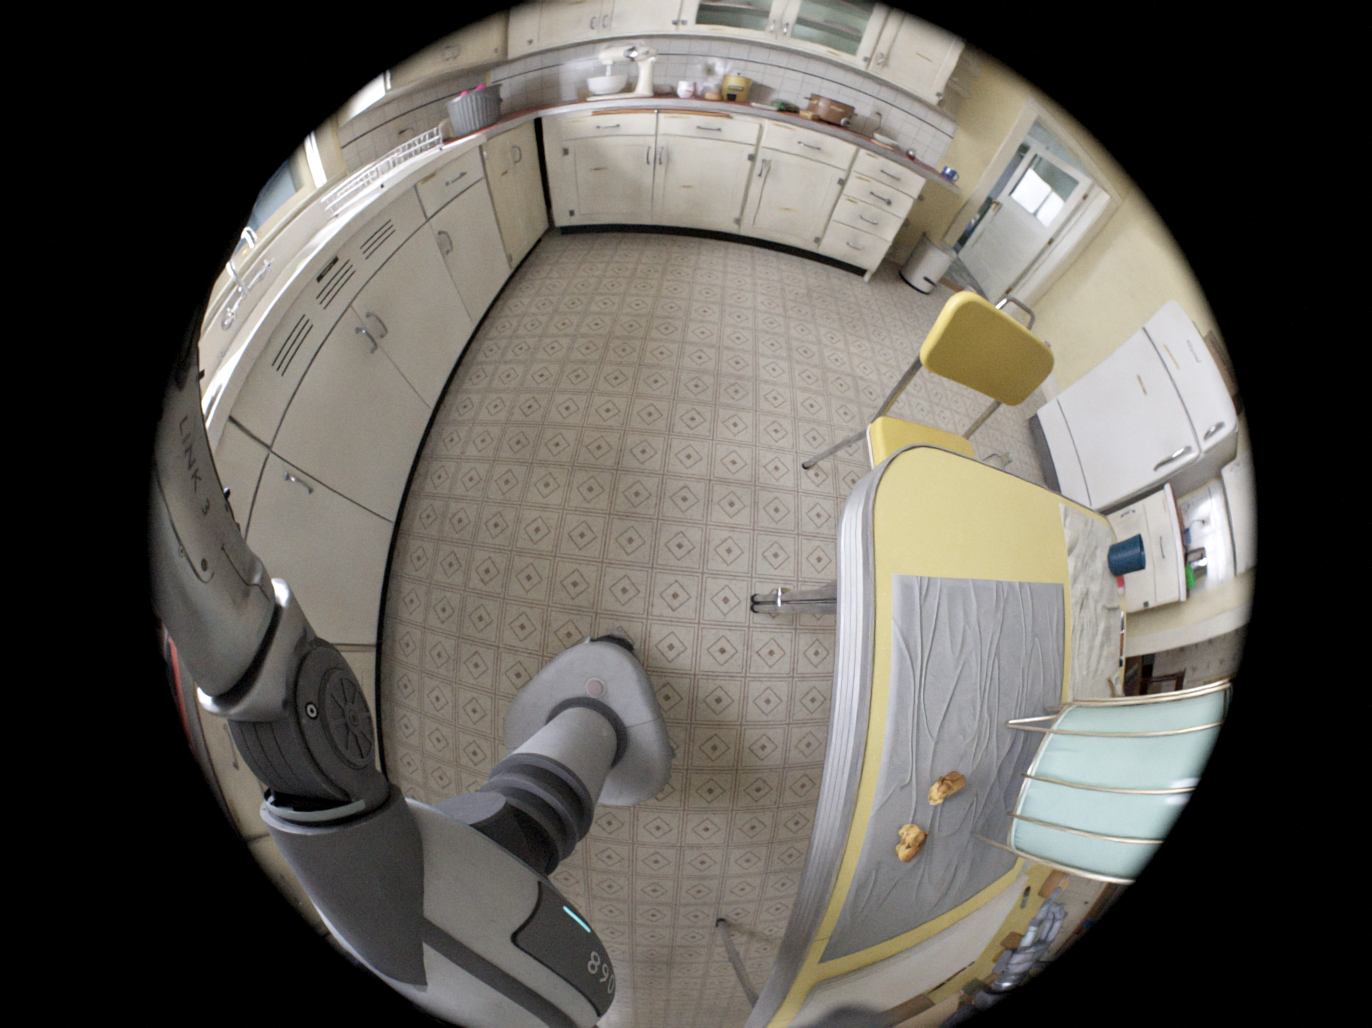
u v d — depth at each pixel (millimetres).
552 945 73
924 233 1384
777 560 1091
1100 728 135
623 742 659
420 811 114
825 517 1153
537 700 665
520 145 714
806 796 888
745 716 949
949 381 1485
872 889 206
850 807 238
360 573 683
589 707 660
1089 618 335
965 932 141
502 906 80
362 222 286
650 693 717
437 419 1083
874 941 172
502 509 1028
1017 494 365
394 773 700
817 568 1100
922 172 779
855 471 1220
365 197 313
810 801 883
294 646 69
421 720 794
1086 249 724
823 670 1012
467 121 397
